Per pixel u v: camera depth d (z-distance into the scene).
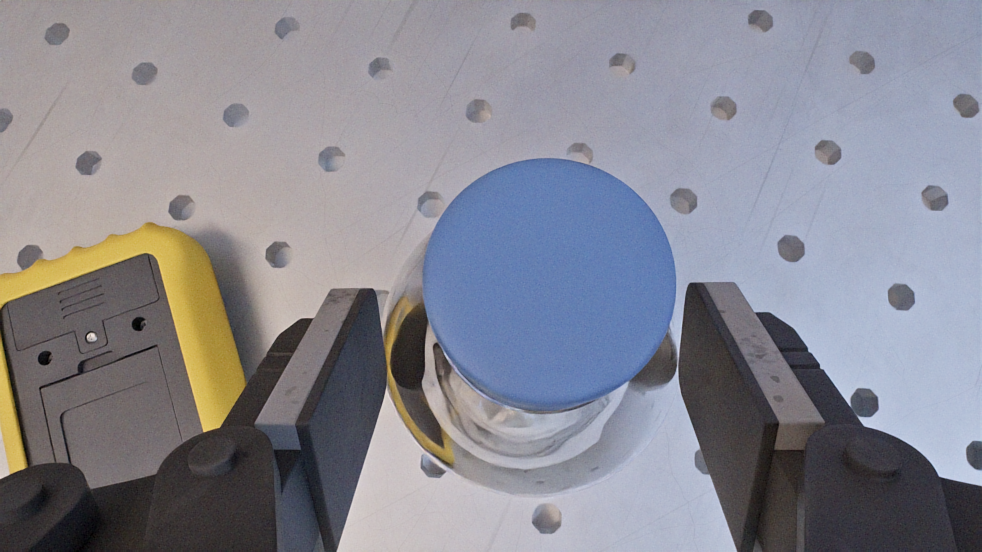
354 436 0.094
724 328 0.088
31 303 0.249
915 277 0.277
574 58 0.300
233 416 0.083
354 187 0.289
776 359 0.081
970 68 0.296
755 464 0.074
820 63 0.298
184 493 0.064
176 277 0.249
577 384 0.067
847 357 0.270
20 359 0.244
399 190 0.288
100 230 0.286
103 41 0.306
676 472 0.262
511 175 0.073
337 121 0.295
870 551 0.054
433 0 0.307
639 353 0.067
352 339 0.094
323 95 0.298
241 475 0.066
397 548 0.257
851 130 0.291
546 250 0.070
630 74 0.298
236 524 0.060
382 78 0.312
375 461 0.264
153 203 0.289
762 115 0.293
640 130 0.292
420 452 0.265
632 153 0.290
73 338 0.246
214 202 0.288
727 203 0.285
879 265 0.278
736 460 0.081
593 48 0.301
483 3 0.306
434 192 0.289
